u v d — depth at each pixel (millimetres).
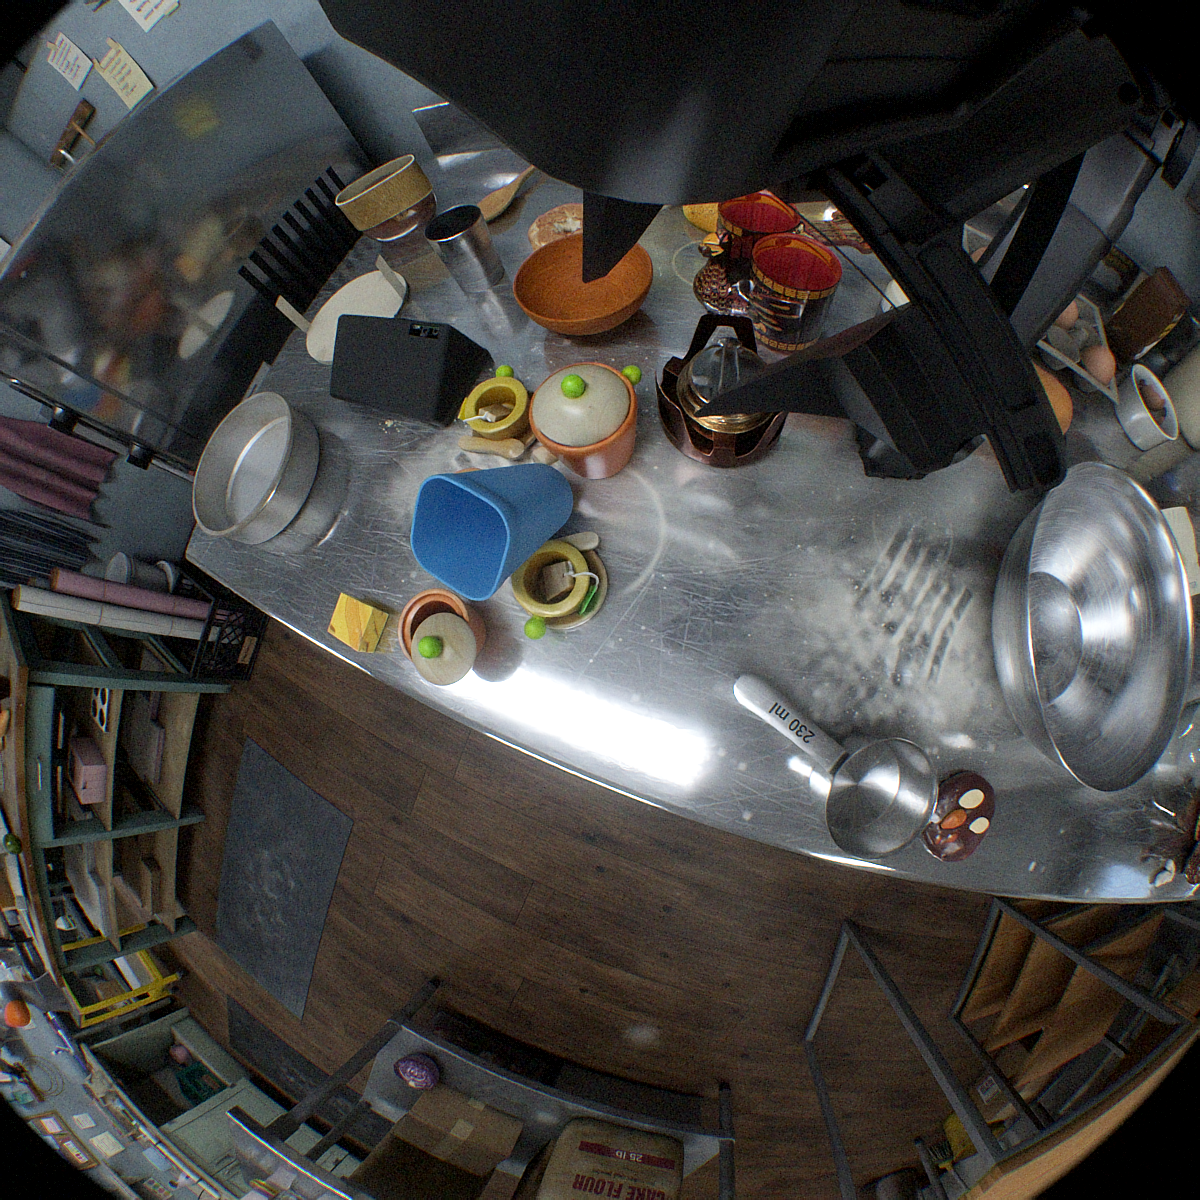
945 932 831
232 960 1272
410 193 418
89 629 1137
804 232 273
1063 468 60
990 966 698
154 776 1294
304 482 403
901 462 274
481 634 333
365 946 1185
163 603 1139
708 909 1027
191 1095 823
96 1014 873
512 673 339
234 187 352
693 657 314
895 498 302
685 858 1072
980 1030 650
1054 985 468
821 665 294
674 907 1047
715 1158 728
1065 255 98
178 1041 1058
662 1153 549
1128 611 199
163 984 1113
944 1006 744
